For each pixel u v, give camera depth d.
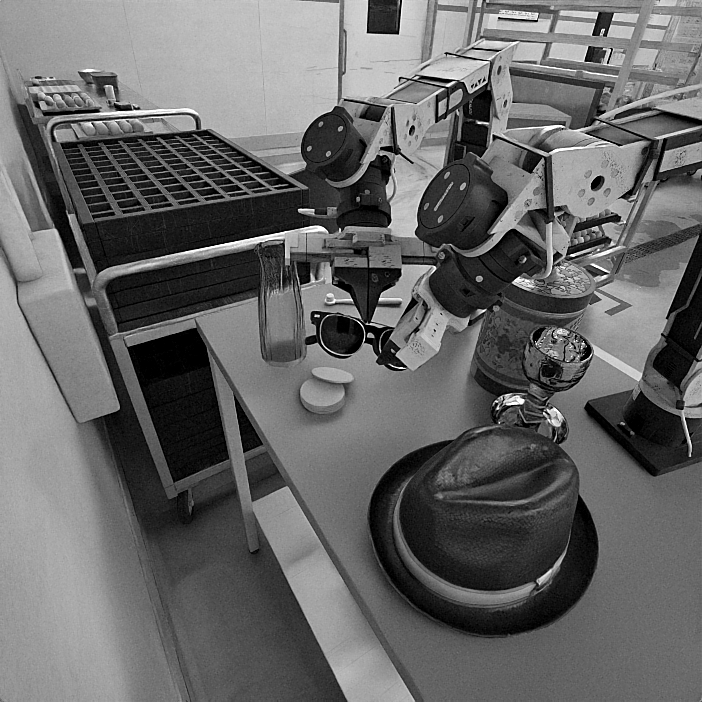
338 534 0.514
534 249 0.358
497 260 0.372
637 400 0.635
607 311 2.656
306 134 0.471
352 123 0.468
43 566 0.368
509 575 0.431
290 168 4.756
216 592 1.282
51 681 0.298
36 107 2.489
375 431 0.644
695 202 4.491
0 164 0.745
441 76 0.555
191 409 1.254
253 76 4.182
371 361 0.773
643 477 0.598
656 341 2.423
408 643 0.427
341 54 4.515
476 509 0.416
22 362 0.562
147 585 0.977
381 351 0.458
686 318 0.537
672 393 0.606
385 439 0.633
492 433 0.487
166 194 1.029
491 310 0.416
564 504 0.427
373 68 4.907
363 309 0.493
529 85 2.000
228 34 3.884
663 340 0.577
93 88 3.117
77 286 0.867
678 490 0.583
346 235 0.490
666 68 4.660
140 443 1.705
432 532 0.433
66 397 0.791
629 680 0.408
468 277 0.390
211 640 1.183
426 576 0.455
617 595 0.471
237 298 1.111
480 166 0.327
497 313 0.655
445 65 0.581
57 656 0.325
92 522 0.642
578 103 1.843
